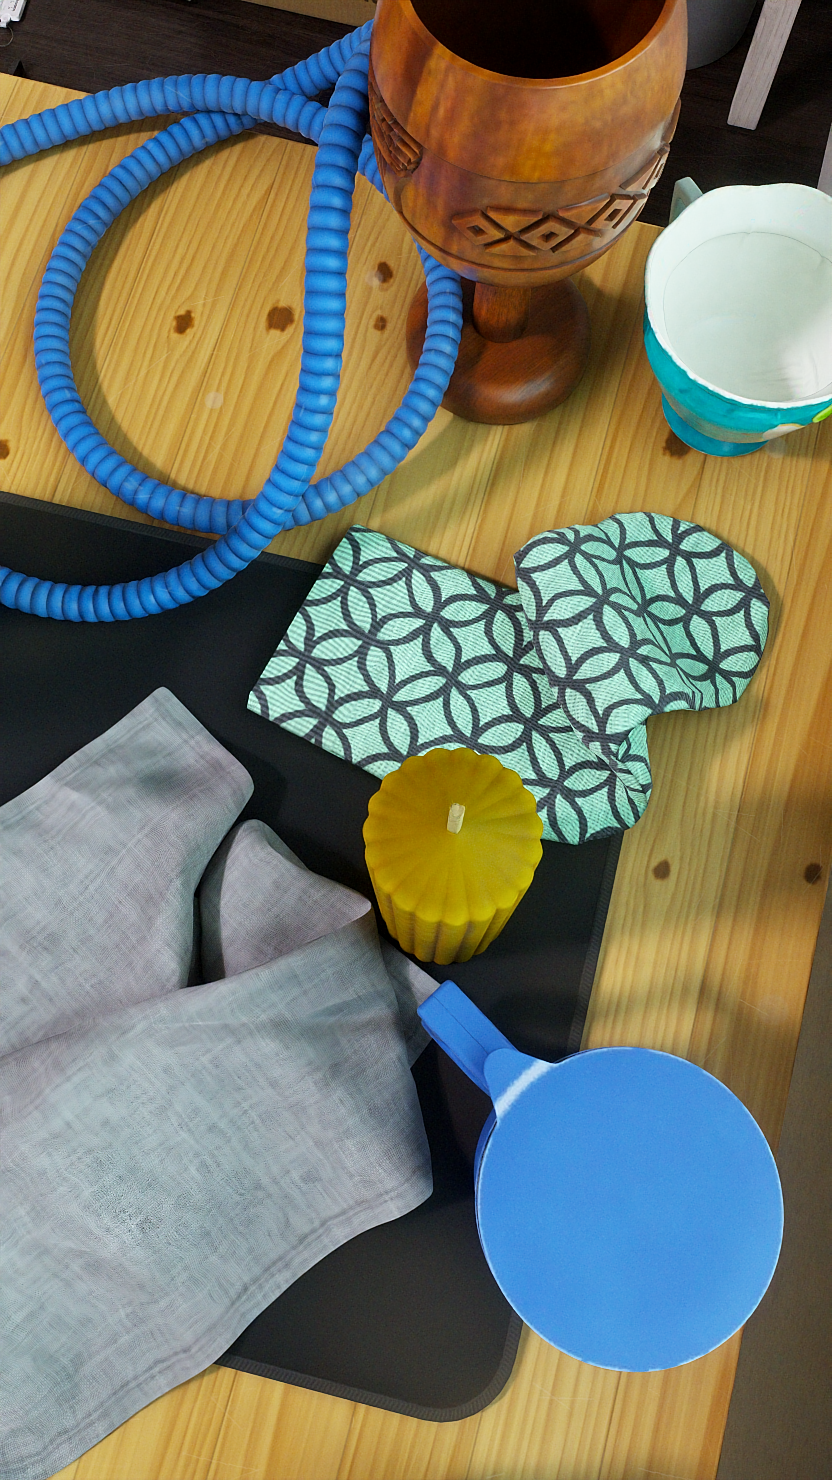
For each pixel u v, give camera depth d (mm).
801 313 501
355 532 502
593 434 526
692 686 471
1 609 500
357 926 443
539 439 525
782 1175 671
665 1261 344
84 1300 426
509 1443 427
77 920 454
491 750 478
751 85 1449
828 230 469
